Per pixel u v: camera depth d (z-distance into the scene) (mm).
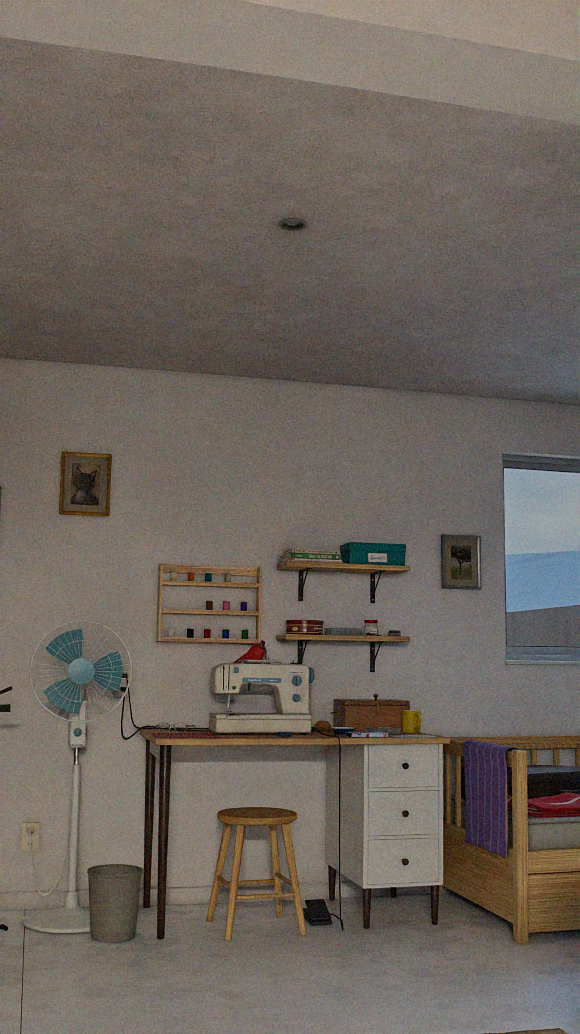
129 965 3458
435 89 2004
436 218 3056
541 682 4939
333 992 3205
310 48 1875
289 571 4711
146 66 2281
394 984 3293
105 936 3742
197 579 4601
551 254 3306
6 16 1782
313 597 4721
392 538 4857
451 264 3408
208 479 4680
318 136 2585
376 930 3978
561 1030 2847
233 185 2862
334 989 3236
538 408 5148
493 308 3822
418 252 3313
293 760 4590
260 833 4507
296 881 3934
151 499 4602
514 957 3610
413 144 2617
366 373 4708
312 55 1897
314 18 1784
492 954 3649
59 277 3569
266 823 3907
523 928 3805
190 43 1863
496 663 4896
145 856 4319
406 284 3596
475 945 3769
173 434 4670
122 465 4592
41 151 2674
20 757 4307
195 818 4448
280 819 3934
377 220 3077
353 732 4155
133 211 3036
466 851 4312
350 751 4261
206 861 4433
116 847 4349
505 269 3441
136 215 3063
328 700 4669
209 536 4643
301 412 4836
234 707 4560
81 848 4314
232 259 3394
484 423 5062
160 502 4610
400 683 4764
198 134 2582
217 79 2332
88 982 3259
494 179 2799
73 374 4596
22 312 3934
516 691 4900
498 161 2697
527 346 4269
